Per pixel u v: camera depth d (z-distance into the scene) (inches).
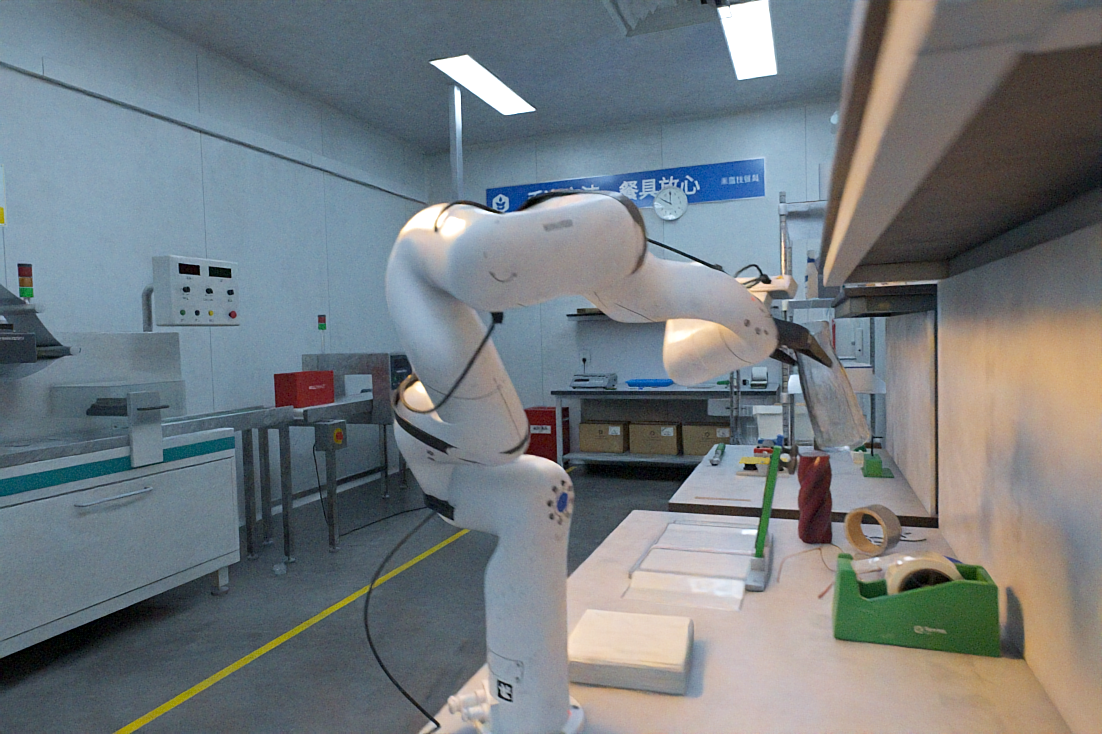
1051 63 14.49
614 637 37.72
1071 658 30.02
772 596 46.47
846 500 71.82
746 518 66.01
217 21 159.42
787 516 69.12
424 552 155.14
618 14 161.95
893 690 34.01
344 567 146.41
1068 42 9.50
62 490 103.07
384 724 85.96
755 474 85.06
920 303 65.22
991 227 38.80
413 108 222.99
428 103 218.68
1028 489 35.62
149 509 116.39
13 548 96.45
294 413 153.72
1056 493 31.59
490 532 31.38
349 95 209.61
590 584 49.68
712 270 30.88
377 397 174.29
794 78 205.99
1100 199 27.66
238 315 137.41
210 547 128.13
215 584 132.38
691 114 237.20
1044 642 33.47
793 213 117.13
